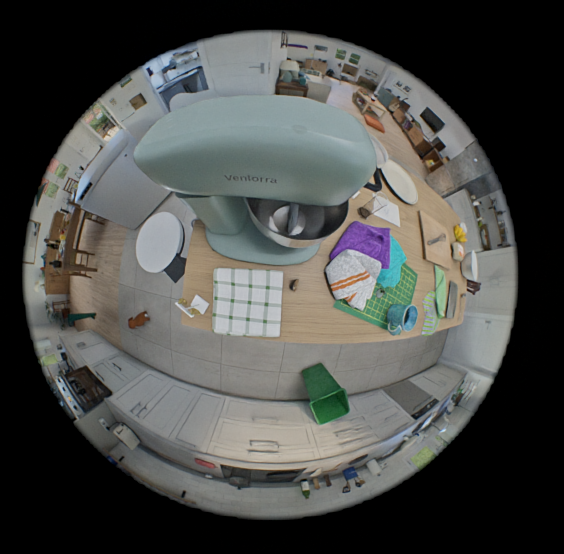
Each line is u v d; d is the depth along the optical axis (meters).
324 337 0.420
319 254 0.431
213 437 0.599
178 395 0.957
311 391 0.934
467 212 0.688
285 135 0.087
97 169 0.384
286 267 0.427
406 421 0.503
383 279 0.383
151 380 0.991
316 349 1.313
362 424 0.712
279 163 0.115
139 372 1.003
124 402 0.512
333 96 1.550
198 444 0.486
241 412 0.965
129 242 1.323
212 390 1.257
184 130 0.082
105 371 0.678
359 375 1.304
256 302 0.415
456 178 0.659
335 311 0.424
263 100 0.085
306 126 0.083
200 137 0.086
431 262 0.436
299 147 0.094
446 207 0.468
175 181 0.143
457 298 0.440
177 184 0.151
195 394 1.052
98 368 0.632
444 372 0.888
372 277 0.379
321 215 0.353
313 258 0.430
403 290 0.429
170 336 1.290
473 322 0.729
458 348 0.928
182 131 0.082
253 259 0.396
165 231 0.638
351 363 1.310
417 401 0.690
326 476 0.334
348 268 0.378
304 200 0.178
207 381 1.275
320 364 1.270
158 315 1.297
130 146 0.509
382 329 0.424
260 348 1.305
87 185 0.391
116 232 1.324
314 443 0.608
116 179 0.625
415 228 0.446
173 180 0.140
